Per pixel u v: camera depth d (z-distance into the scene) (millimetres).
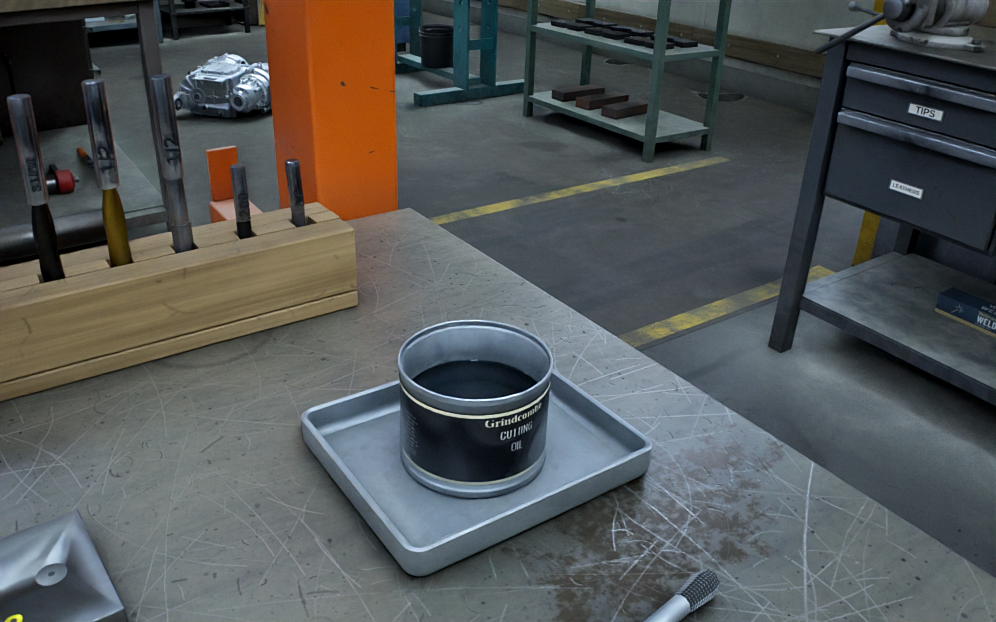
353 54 663
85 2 2294
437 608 329
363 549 358
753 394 2115
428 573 342
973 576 345
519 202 3338
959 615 325
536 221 3158
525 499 385
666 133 3882
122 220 475
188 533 363
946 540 1634
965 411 2055
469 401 357
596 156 3926
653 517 379
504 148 4009
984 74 1651
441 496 385
